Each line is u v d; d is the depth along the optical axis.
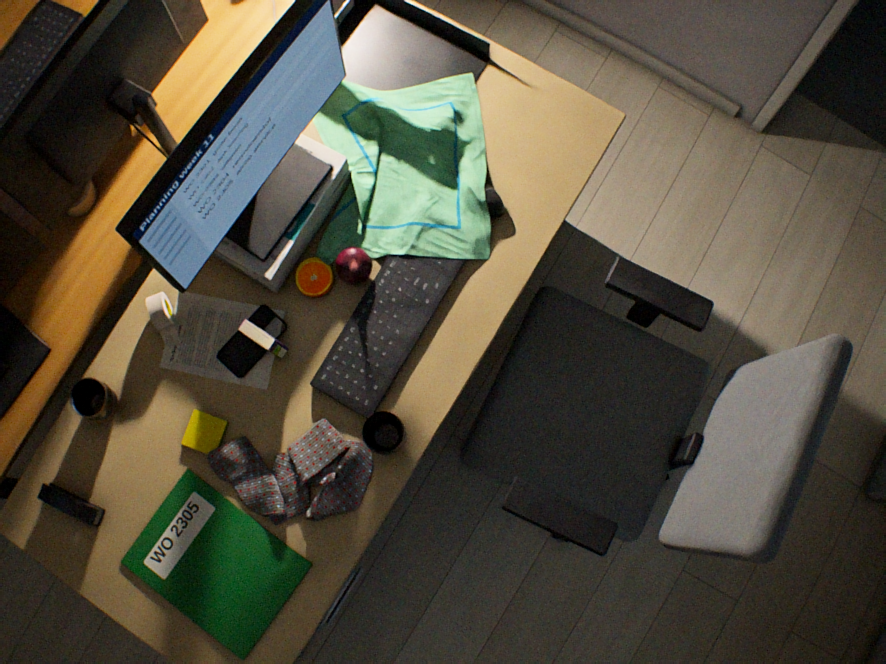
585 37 2.855
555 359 2.088
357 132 1.961
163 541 1.740
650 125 2.780
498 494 2.503
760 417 1.682
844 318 2.634
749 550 1.460
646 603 2.430
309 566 1.733
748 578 2.446
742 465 1.653
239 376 1.817
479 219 1.899
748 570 2.452
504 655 2.395
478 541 2.471
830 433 2.548
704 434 1.942
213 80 1.993
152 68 1.732
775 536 1.451
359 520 1.762
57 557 1.733
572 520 1.818
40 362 1.823
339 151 1.949
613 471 2.026
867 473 2.519
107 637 2.389
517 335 2.117
